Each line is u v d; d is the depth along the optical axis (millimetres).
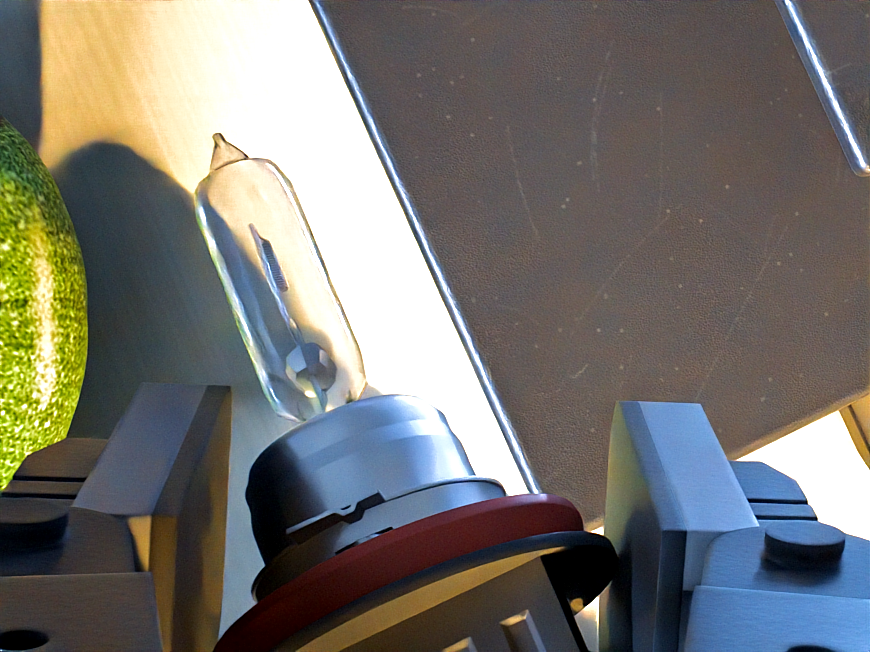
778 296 337
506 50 332
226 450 164
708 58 341
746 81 342
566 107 333
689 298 333
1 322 305
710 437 159
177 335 379
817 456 408
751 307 335
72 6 384
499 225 326
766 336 335
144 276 379
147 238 381
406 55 327
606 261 330
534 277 327
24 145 326
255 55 392
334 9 325
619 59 337
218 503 159
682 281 333
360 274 390
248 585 375
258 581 154
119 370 375
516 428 322
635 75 337
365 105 324
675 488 145
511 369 323
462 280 323
